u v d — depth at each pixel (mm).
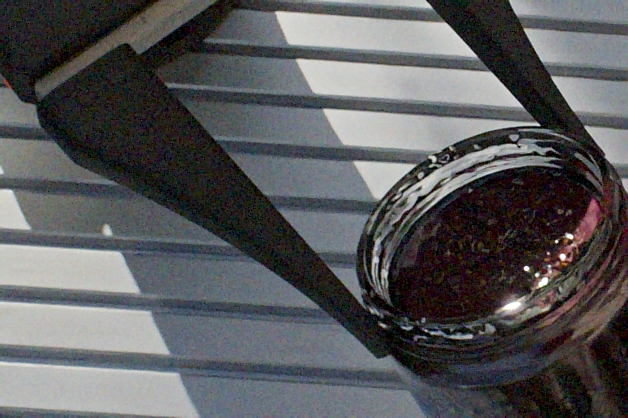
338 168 826
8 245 798
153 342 769
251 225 339
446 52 869
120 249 811
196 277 789
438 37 875
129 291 784
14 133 846
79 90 334
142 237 801
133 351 766
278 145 837
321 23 879
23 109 843
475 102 851
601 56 870
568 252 347
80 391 754
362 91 854
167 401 752
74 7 335
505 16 373
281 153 845
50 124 335
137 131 336
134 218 807
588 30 892
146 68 342
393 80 858
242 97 859
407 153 835
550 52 871
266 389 756
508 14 373
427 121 844
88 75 337
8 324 773
